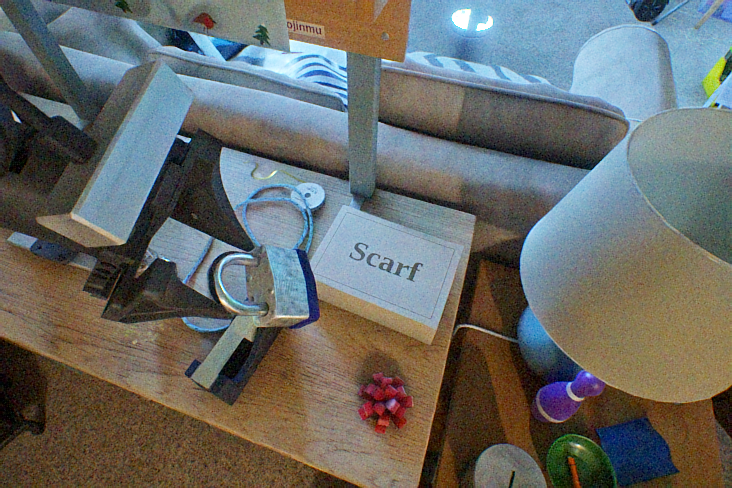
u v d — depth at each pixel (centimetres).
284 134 77.3
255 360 53.3
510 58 229.5
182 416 119.7
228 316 30.9
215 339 57.2
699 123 41.4
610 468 57.3
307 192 71.8
